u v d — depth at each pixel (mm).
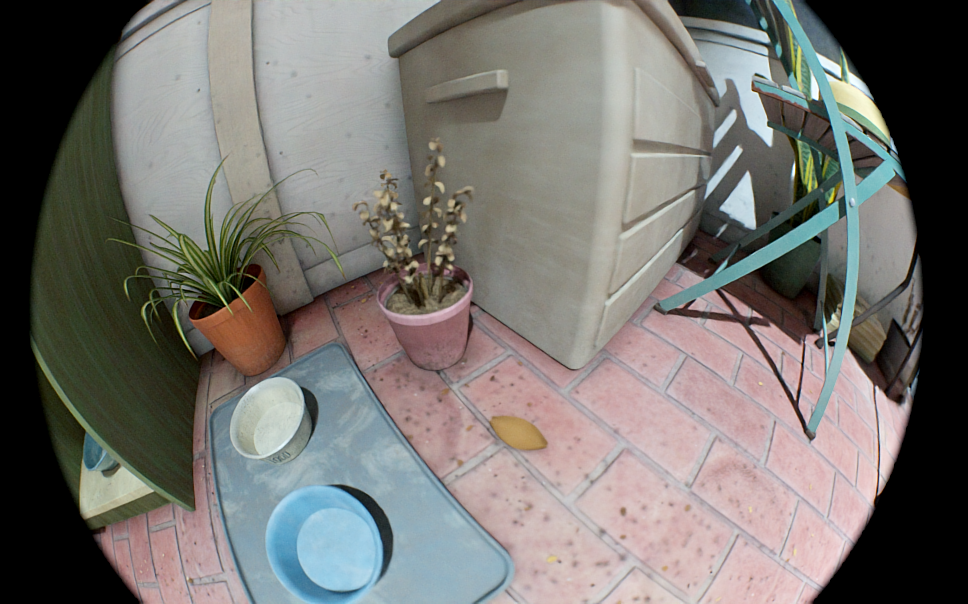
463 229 442
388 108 485
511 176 312
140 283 237
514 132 275
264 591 122
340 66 373
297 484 248
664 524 190
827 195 246
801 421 206
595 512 223
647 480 238
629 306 394
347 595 138
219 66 205
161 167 231
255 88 294
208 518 172
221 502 195
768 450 205
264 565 150
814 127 133
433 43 282
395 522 225
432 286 404
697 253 664
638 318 463
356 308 538
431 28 255
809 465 143
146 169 205
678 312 466
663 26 152
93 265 103
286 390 332
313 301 571
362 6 308
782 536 95
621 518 211
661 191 298
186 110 216
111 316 142
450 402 357
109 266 145
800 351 312
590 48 158
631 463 260
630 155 214
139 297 228
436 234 520
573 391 356
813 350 302
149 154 196
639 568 160
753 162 521
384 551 193
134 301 211
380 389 377
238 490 220
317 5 255
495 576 178
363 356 432
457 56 268
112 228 149
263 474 249
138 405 159
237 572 123
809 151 245
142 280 244
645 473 246
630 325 448
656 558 161
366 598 151
